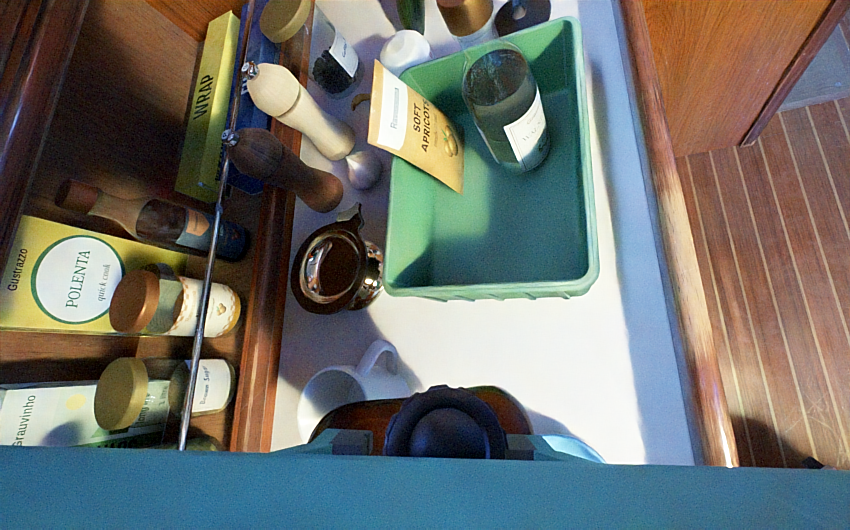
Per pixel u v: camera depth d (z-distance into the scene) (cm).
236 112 44.5
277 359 44.3
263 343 41.1
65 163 50.1
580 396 30.1
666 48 73.7
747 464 90.8
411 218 35.4
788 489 5.6
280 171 38.3
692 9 65.5
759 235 100.8
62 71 27.6
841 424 85.7
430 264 38.1
